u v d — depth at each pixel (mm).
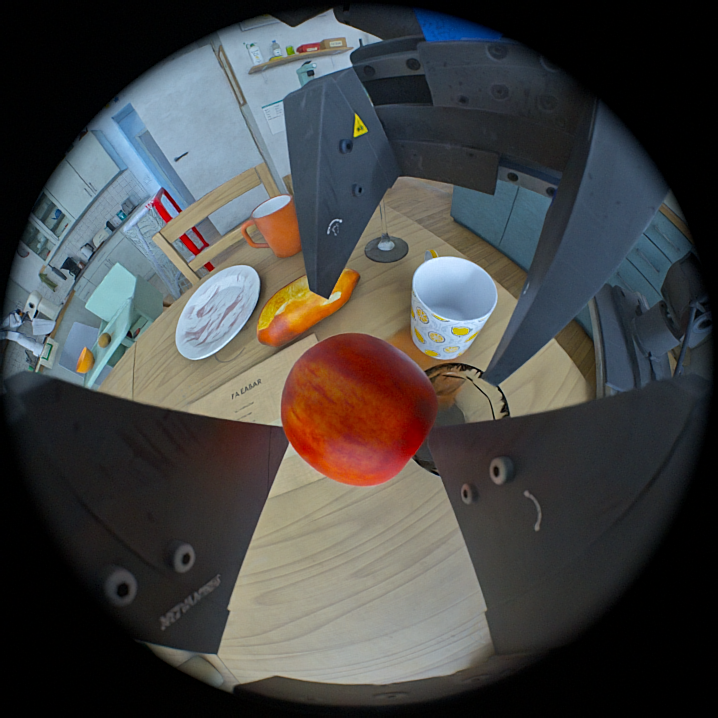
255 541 188
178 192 2686
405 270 302
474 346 238
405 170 92
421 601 135
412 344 253
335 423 61
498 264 1176
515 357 55
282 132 1260
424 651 100
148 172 1399
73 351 667
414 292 180
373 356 71
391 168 87
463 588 133
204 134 1060
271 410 247
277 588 160
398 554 165
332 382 65
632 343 148
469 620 111
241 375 276
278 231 309
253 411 251
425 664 89
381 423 61
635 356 141
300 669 96
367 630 126
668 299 88
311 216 74
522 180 62
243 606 147
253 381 268
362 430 60
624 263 455
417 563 157
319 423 62
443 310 259
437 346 210
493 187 72
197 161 1229
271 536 189
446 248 309
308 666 100
